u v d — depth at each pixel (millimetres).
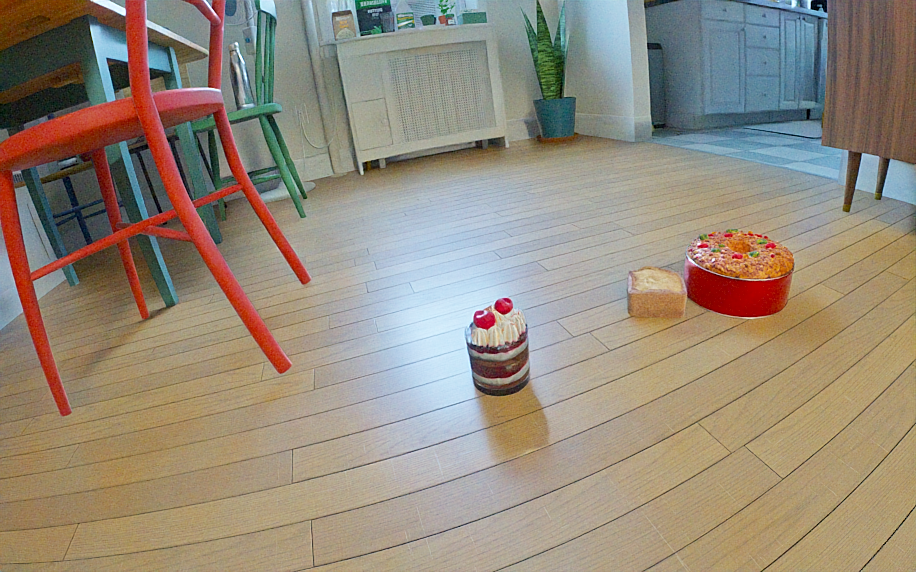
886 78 663
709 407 436
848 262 673
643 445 408
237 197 2293
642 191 1275
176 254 1376
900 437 315
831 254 715
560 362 564
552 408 485
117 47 777
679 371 503
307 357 653
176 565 312
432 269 917
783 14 2324
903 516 242
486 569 309
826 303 569
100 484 404
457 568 313
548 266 853
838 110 807
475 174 1815
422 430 479
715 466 361
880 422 342
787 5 2286
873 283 589
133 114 436
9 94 873
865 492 279
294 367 630
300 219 1527
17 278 442
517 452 430
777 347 503
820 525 269
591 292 730
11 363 726
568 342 604
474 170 1905
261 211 811
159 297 995
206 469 436
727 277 571
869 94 715
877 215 864
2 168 389
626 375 519
